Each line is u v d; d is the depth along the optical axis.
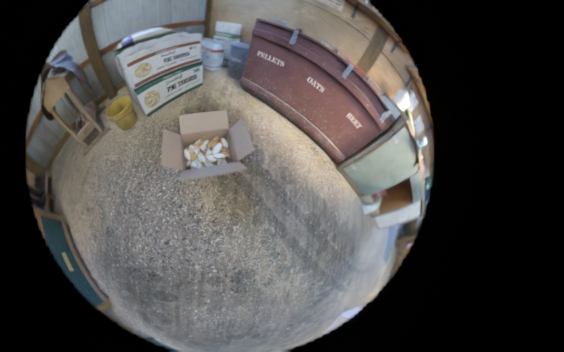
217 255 0.502
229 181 0.723
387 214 0.397
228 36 1.069
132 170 0.646
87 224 0.343
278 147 0.904
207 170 0.551
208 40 1.083
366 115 0.453
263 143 0.899
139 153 0.712
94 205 0.443
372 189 0.572
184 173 0.532
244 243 0.554
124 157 0.674
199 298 0.328
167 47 0.562
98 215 0.423
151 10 0.529
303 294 0.331
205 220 0.594
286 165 0.835
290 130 1.023
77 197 0.395
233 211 0.640
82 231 0.286
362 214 0.674
